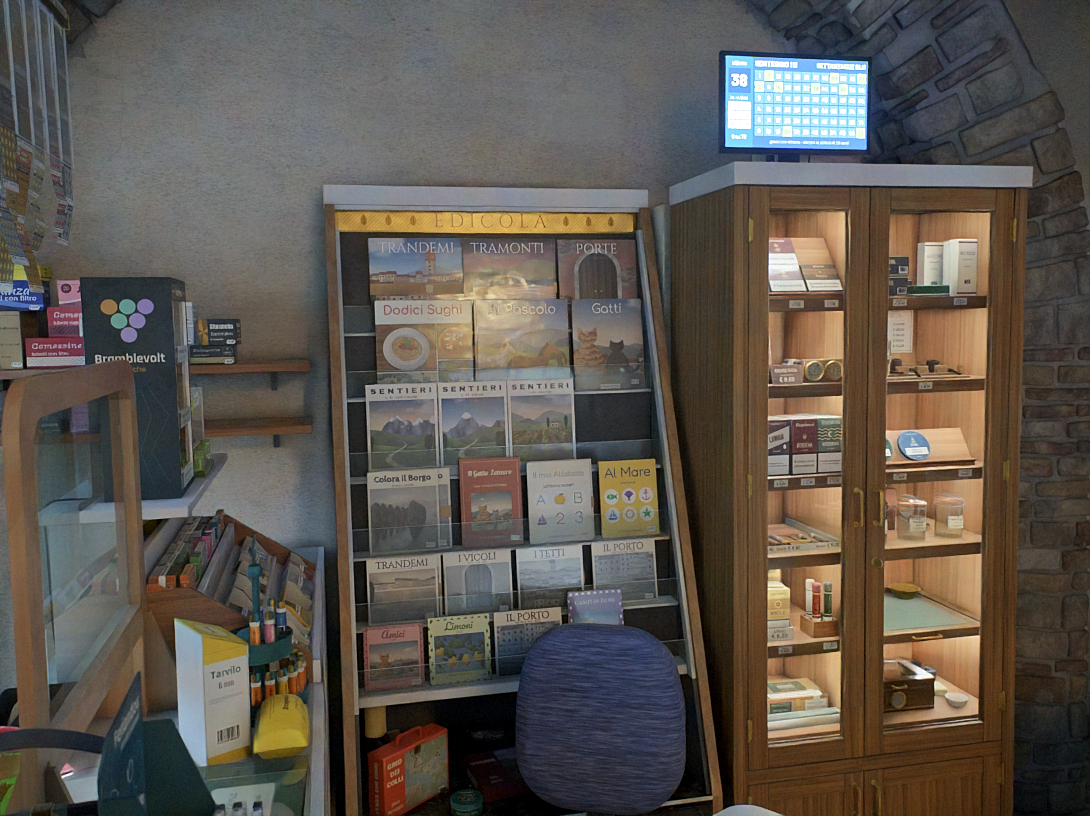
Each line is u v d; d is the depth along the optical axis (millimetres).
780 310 2747
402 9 3168
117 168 3014
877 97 3306
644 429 3156
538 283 3161
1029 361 3293
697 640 2897
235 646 1653
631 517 3041
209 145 3068
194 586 2042
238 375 3145
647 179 3404
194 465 2266
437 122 3223
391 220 3091
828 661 3017
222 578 2330
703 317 2874
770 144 2986
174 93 3033
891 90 3223
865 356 2766
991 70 3136
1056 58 3732
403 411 2942
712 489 2854
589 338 3146
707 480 2889
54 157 2222
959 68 3137
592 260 3215
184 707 1693
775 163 2642
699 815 2791
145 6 2995
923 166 2744
